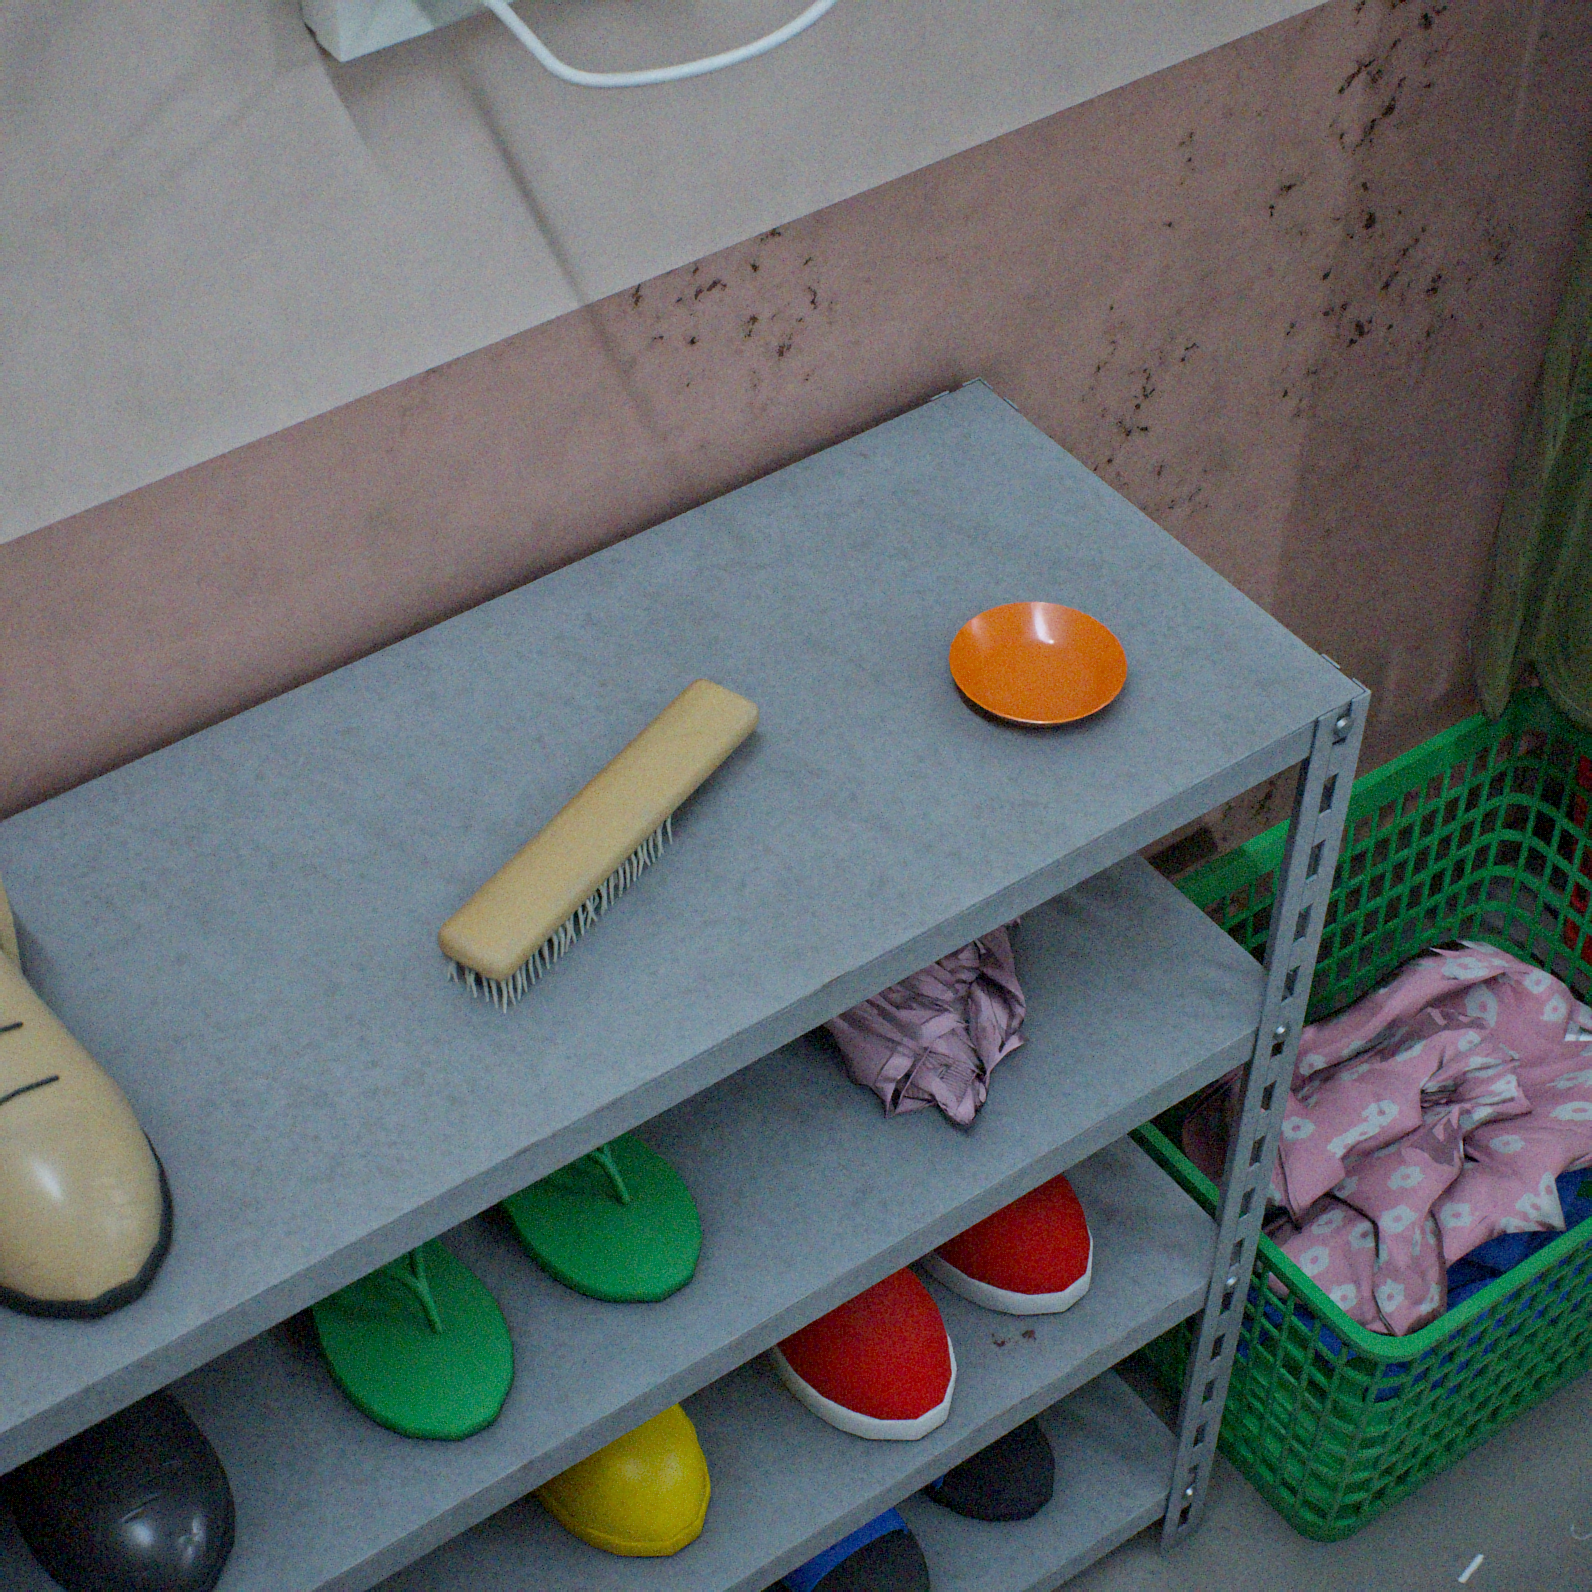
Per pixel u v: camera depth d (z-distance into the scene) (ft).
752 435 5.482
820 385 5.513
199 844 4.837
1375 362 6.577
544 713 5.060
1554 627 6.693
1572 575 6.586
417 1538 4.897
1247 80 5.736
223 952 4.678
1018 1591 6.579
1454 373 6.798
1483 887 7.876
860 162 5.230
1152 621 5.245
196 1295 4.232
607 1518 5.670
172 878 4.785
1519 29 6.169
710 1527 5.781
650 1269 5.186
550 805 4.911
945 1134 5.453
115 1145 4.196
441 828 4.871
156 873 4.792
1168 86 5.607
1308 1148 6.907
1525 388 7.023
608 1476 5.649
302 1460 4.959
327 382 4.792
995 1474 6.730
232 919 4.726
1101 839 4.895
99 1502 4.732
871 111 5.172
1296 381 6.436
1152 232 5.836
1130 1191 6.355
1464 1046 7.121
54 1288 4.150
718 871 4.814
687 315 5.195
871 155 5.236
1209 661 5.176
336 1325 5.095
